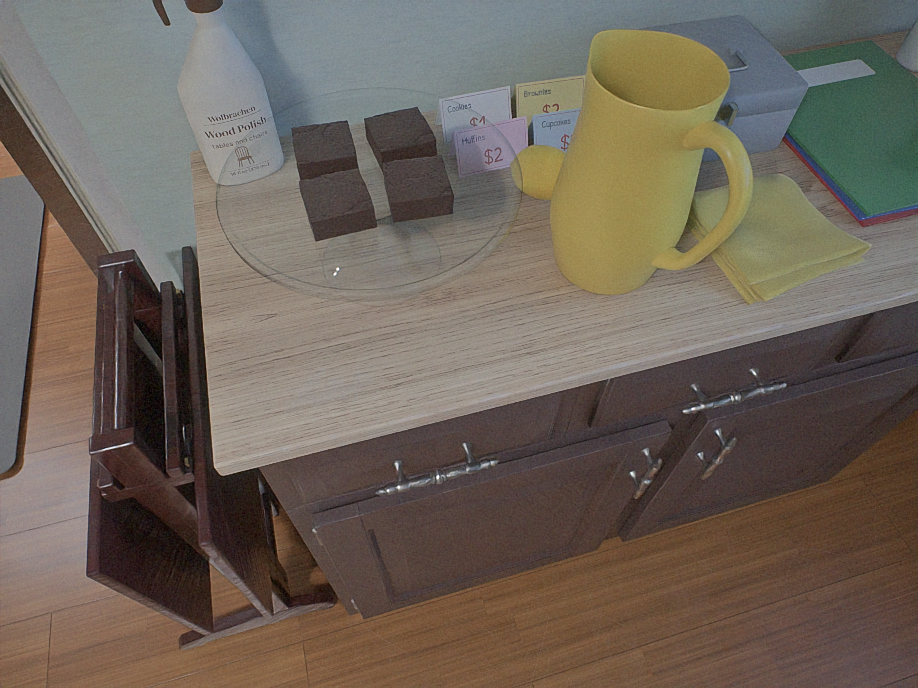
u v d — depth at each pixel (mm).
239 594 1307
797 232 689
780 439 1004
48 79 966
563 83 785
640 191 530
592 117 512
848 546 1369
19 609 1288
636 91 575
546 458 808
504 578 1328
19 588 1311
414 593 1148
